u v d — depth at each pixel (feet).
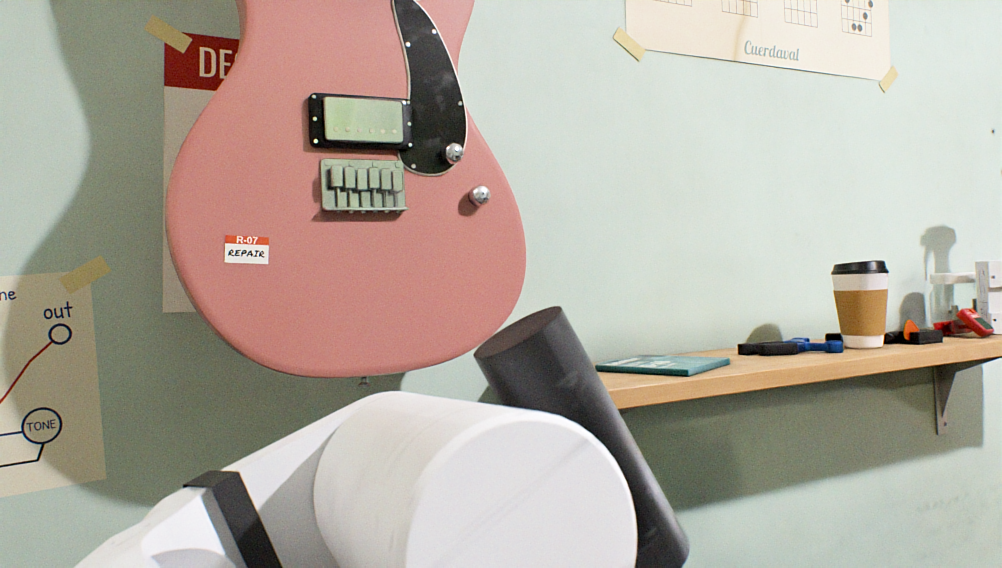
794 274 3.480
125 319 2.269
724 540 3.238
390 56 2.202
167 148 2.335
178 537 0.716
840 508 3.550
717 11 3.332
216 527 0.760
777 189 3.455
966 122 4.083
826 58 3.620
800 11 3.557
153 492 2.283
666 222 3.170
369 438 0.728
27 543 2.138
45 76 2.203
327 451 0.822
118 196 2.274
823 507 3.502
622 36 3.104
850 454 3.593
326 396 2.522
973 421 4.007
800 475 3.447
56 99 2.213
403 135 2.164
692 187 3.239
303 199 2.071
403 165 2.194
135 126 2.301
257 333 2.000
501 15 2.867
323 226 2.091
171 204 1.927
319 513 0.800
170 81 2.346
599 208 3.026
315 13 2.112
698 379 2.422
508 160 2.856
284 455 0.823
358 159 2.136
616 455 0.798
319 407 2.510
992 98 4.193
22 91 2.176
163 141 2.334
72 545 2.185
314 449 0.837
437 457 0.568
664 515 0.820
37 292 2.169
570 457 0.609
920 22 3.947
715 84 3.318
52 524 2.166
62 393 2.186
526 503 0.588
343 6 2.148
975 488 3.992
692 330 3.208
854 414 3.616
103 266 2.244
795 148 3.515
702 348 3.227
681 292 3.190
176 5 2.366
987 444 4.051
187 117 2.363
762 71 3.444
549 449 0.602
